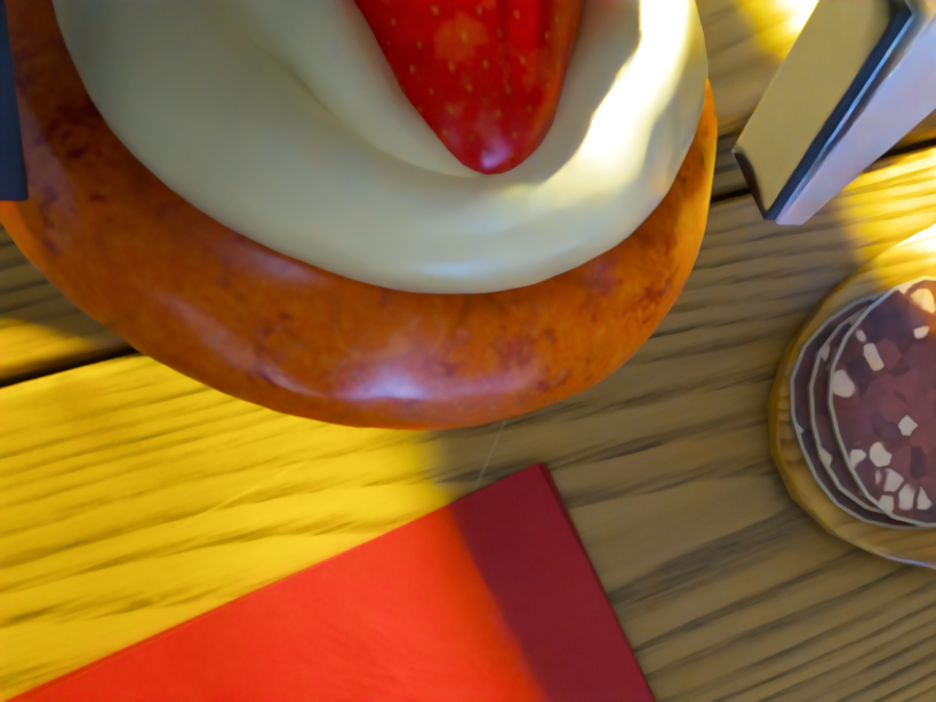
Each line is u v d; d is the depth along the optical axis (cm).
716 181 28.7
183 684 24.2
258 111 7.8
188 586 24.5
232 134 7.7
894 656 29.9
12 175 7.4
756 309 28.9
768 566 28.9
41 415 23.7
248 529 24.9
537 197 9.0
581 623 27.0
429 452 26.2
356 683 25.3
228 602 24.6
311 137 8.0
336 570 25.2
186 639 24.2
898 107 11.0
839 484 27.2
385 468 25.9
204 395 24.7
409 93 8.5
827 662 29.3
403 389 9.5
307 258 8.5
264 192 7.9
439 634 25.9
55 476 23.7
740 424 28.7
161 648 24.0
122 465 24.2
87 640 23.9
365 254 8.4
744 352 28.8
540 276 9.4
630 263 10.9
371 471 25.8
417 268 8.6
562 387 10.8
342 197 8.1
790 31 27.1
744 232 28.9
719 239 28.6
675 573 28.1
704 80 10.7
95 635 23.9
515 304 9.9
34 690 23.4
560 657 26.8
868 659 29.7
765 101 11.8
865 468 27.1
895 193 30.3
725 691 28.4
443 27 8.2
